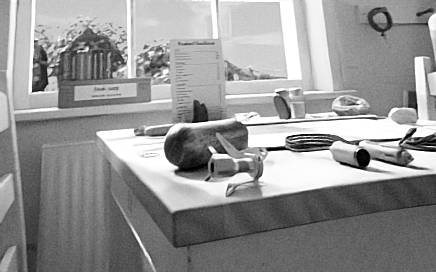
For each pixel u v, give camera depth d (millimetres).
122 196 726
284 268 380
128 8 1581
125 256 866
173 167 511
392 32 1773
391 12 1771
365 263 406
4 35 1278
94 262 1130
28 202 1216
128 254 868
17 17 1423
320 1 1679
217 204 351
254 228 355
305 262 387
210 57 1039
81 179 1169
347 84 1612
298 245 389
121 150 672
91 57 1327
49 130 1275
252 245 368
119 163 615
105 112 1289
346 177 420
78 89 1284
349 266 400
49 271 1099
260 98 1462
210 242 357
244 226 352
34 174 1236
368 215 419
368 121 853
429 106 1098
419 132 684
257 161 407
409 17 1795
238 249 363
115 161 656
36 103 1381
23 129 1254
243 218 354
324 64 1649
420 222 437
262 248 377
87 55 1325
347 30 1705
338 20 1669
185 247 355
